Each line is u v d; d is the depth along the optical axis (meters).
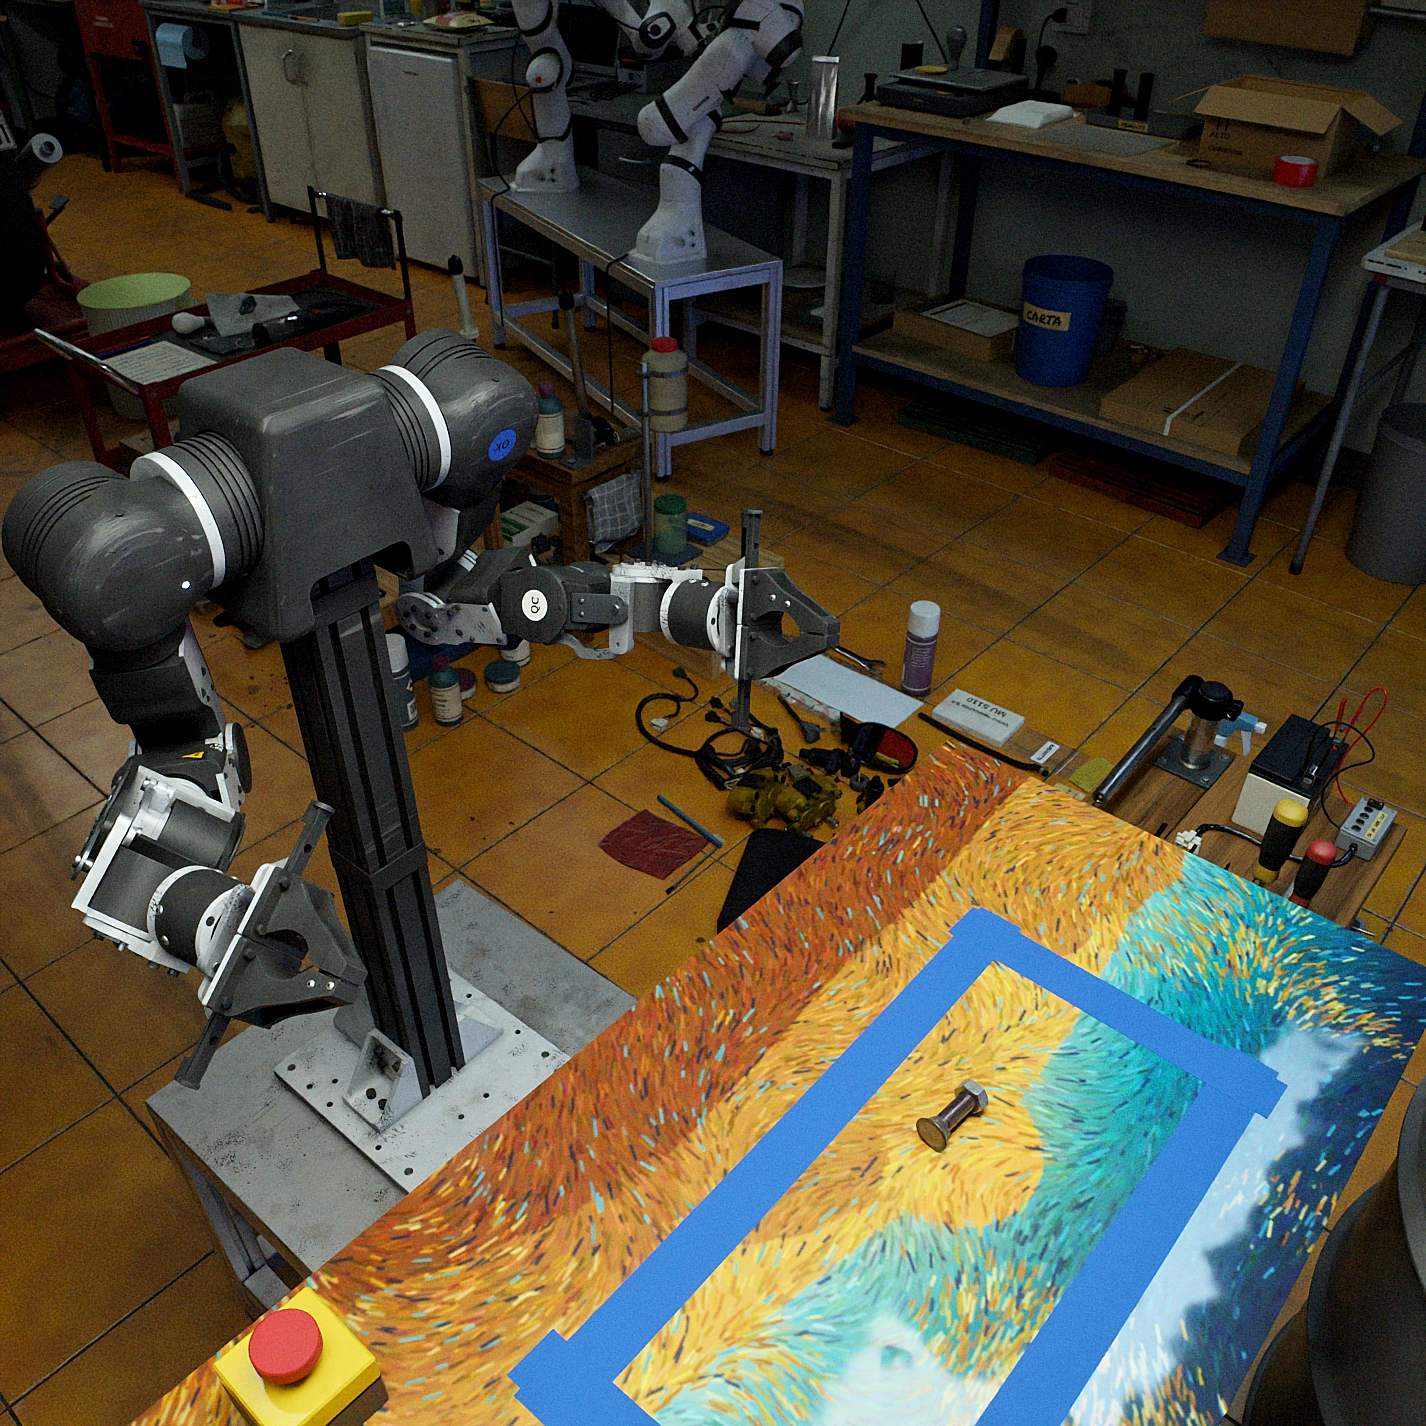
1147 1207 0.838
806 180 4.233
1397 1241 1.135
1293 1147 0.875
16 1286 1.603
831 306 3.679
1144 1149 0.875
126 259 5.190
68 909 2.159
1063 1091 0.915
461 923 1.497
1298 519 3.346
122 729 2.575
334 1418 0.695
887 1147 0.878
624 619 1.020
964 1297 0.788
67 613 0.753
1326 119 2.635
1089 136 3.041
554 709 2.637
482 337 4.405
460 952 1.460
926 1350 0.760
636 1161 0.868
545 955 1.457
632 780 2.452
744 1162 0.867
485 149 4.353
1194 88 3.293
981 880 1.093
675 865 2.258
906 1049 0.946
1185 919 1.055
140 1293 1.601
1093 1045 0.949
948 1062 0.937
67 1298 1.592
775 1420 0.726
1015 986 0.996
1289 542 3.249
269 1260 1.503
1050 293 3.259
